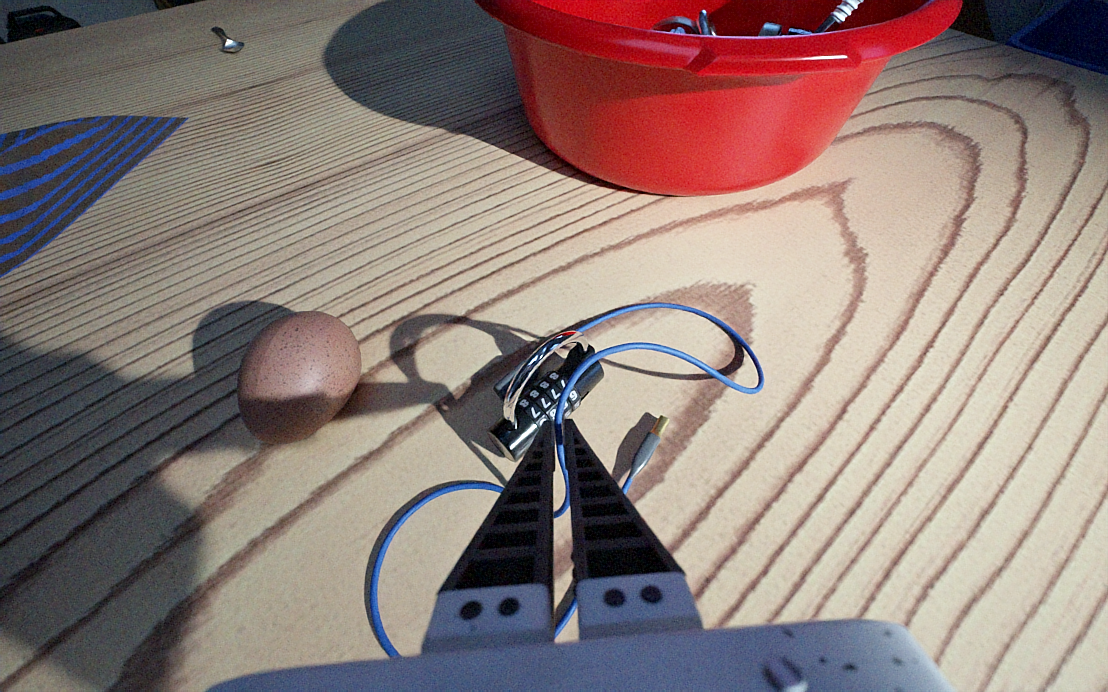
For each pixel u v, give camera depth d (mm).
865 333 307
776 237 365
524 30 294
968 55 564
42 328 313
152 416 273
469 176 417
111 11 1937
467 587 104
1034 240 361
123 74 546
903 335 306
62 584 219
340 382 246
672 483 247
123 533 233
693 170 353
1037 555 224
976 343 301
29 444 262
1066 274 339
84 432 267
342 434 265
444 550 227
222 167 428
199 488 247
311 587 218
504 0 303
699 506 239
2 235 362
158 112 491
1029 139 449
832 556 225
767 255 353
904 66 546
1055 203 389
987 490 244
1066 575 219
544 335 307
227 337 308
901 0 373
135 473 252
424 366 293
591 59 302
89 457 257
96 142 453
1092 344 300
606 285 335
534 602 91
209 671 199
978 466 251
